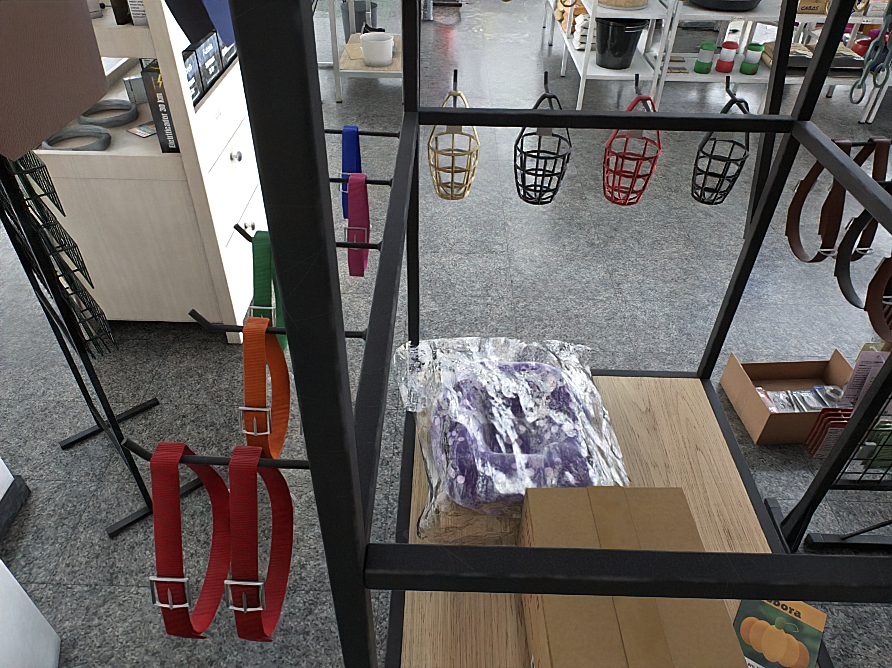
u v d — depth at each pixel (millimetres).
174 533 427
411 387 1156
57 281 1296
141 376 2204
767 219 976
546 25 5656
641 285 2661
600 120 885
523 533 842
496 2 6256
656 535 772
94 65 340
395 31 5441
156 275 2177
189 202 2000
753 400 2013
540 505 802
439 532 930
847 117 4114
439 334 2400
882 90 3897
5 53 268
